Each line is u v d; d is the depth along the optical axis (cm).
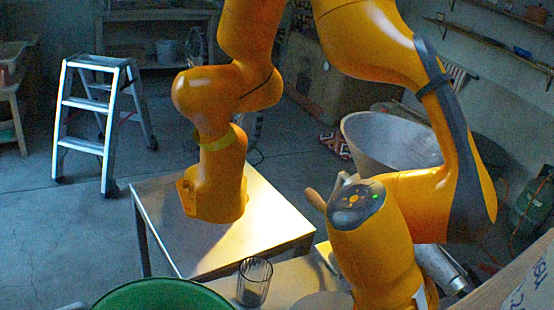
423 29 322.8
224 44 63.3
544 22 201.8
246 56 63.9
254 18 58.2
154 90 351.3
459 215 34.4
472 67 281.5
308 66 349.0
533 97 232.8
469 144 35.4
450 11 289.5
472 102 288.1
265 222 91.0
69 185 206.1
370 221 33.0
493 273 126.9
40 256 154.9
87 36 348.7
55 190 199.3
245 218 91.1
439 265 54.3
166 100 334.3
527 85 235.9
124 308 57.5
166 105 324.8
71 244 167.1
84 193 202.8
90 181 214.1
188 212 88.0
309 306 65.8
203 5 354.1
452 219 35.0
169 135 278.7
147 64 352.9
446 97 35.3
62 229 174.2
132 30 370.7
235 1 57.3
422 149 67.5
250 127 311.5
